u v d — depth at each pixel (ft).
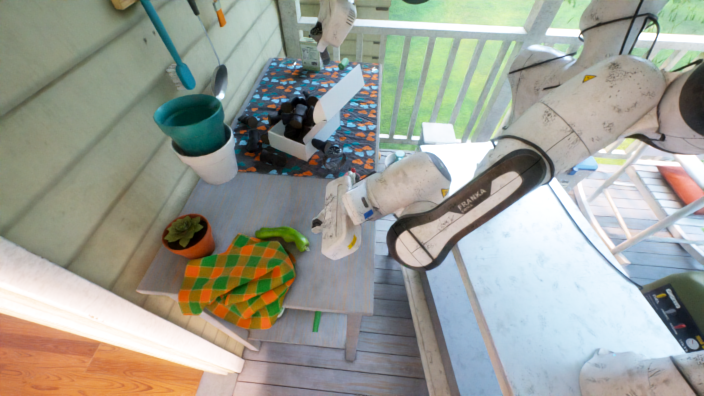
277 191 2.654
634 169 5.054
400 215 1.611
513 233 2.555
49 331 4.522
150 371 4.196
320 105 2.247
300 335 3.866
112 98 1.824
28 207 1.401
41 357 4.293
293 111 2.876
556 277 2.296
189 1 2.275
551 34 4.686
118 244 1.964
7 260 1.279
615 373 1.665
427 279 4.073
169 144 2.416
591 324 2.070
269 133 2.872
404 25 4.850
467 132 6.479
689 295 3.989
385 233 5.752
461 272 2.439
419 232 1.373
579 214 2.698
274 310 1.981
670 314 4.176
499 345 1.975
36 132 1.431
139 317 2.100
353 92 2.589
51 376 4.142
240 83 3.570
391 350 4.412
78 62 1.582
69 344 4.409
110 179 1.859
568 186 5.543
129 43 1.941
